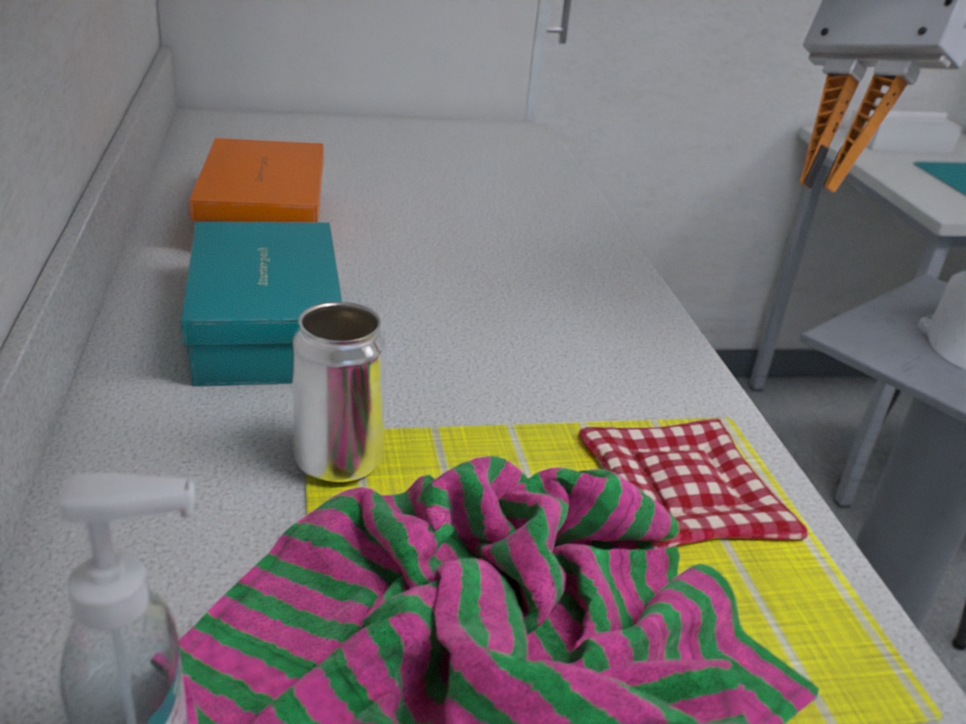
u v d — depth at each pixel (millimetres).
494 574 566
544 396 813
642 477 710
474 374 834
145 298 900
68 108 833
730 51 2159
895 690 563
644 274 1048
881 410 2043
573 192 1252
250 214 965
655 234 2381
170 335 846
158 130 1234
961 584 1993
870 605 626
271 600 577
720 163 2305
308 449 664
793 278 2423
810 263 2503
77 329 788
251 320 752
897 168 2044
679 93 2193
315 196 987
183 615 567
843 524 2132
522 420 778
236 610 568
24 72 703
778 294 2453
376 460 685
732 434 784
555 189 1256
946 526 1259
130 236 1016
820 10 728
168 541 620
